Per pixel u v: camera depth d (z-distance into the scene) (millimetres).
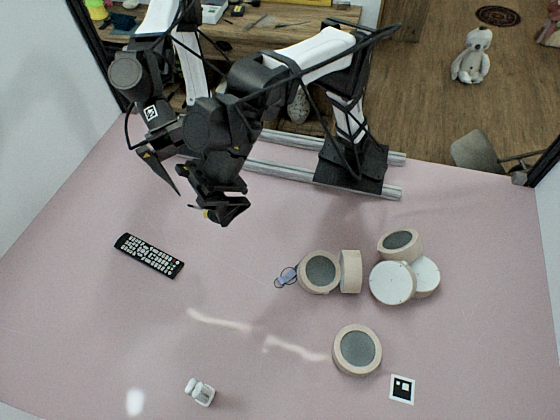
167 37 651
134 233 962
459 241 908
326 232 940
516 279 843
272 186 1038
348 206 986
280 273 876
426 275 815
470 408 694
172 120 591
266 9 1808
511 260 872
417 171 1049
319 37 581
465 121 2482
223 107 459
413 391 714
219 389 731
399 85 2746
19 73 871
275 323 805
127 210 1008
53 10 922
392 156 1047
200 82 925
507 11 3322
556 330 765
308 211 981
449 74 2801
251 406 710
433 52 2986
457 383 720
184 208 1004
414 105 2602
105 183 1070
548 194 917
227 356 768
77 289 873
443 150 2331
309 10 1785
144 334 802
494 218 944
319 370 744
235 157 542
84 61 1053
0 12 799
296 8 1802
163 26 657
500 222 936
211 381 740
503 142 2351
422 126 2470
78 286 877
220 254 914
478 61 2628
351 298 832
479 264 869
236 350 774
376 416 692
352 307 819
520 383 715
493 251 888
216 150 491
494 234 916
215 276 878
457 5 3429
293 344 777
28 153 942
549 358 740
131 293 861
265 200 1009
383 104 2623
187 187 1049
